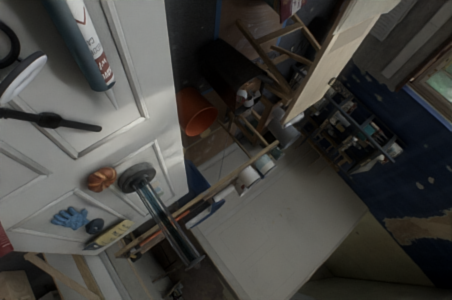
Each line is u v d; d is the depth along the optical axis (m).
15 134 0.407
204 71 1.748
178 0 1.193
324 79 1.617
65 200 0.693
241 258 3.131
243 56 1.545
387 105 2.489
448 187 2.328
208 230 3.254
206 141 3.099
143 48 0.460
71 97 0.434
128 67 0.469
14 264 2.208
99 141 0.592
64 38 0.306
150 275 4.067
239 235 3.274
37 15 0.290
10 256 2.039
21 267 2.363
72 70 0.392
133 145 0.720
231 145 3.898
